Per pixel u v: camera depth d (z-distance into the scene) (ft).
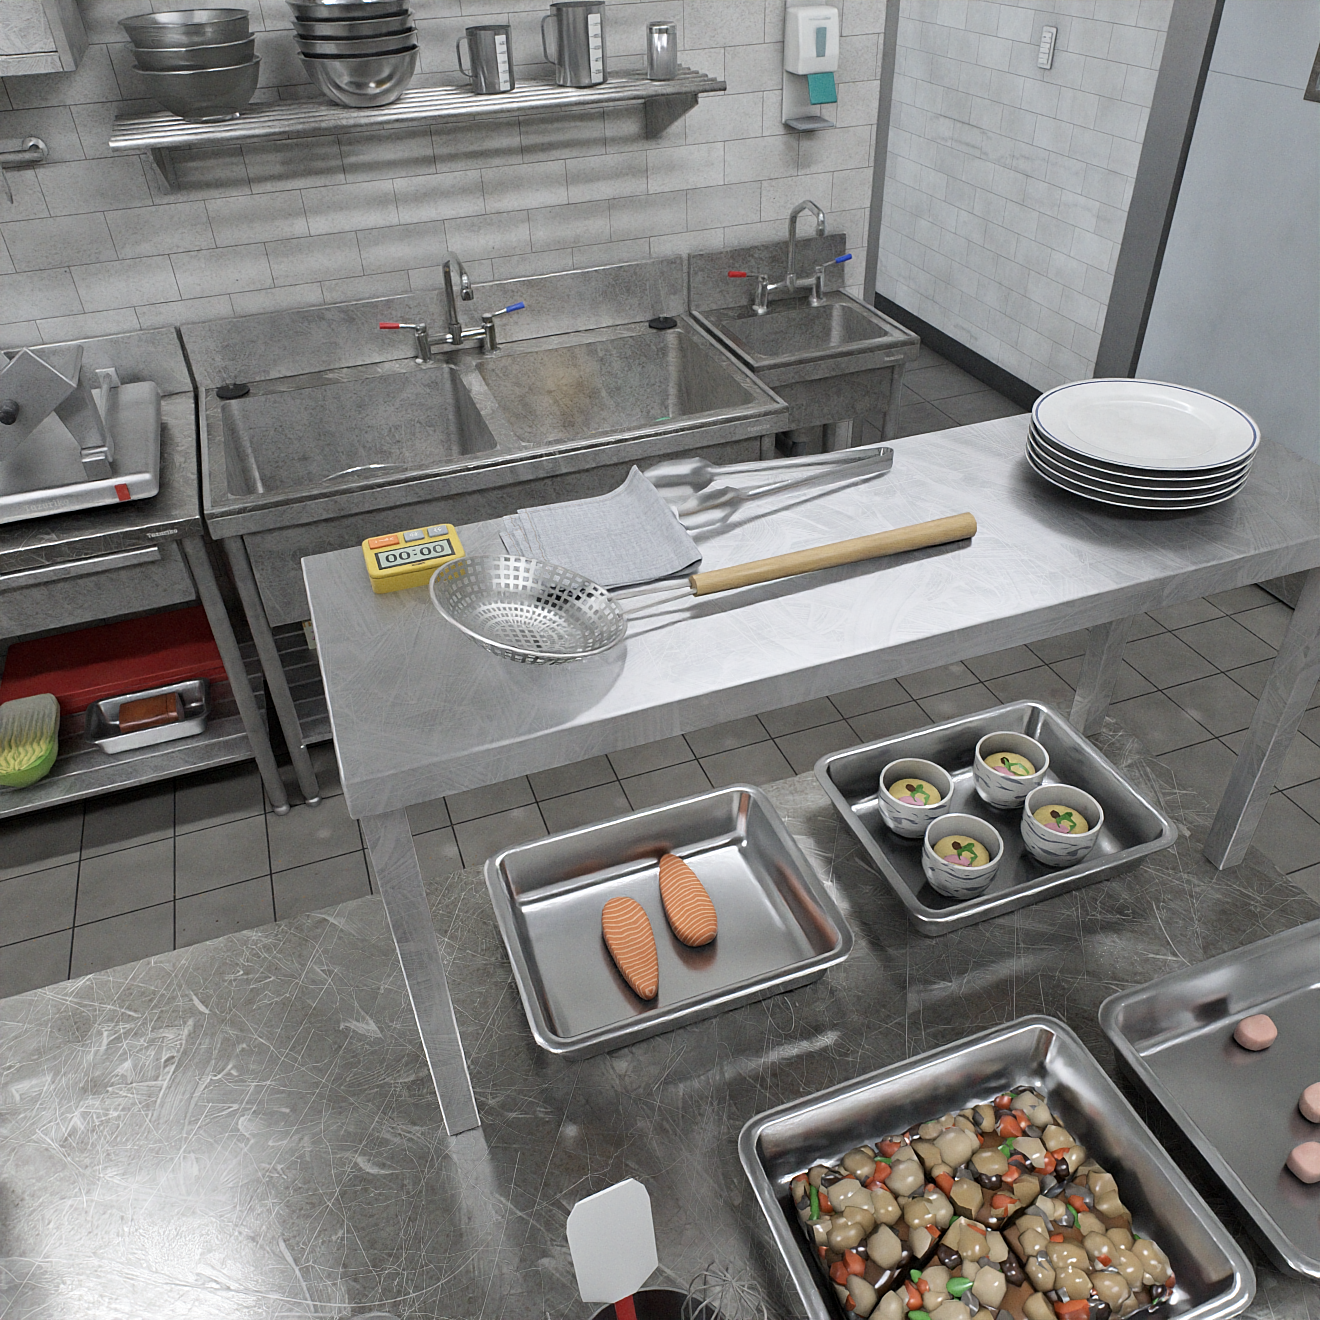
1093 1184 2.939
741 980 3.368
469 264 8.458
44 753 7.534
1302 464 3.284
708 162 8.657
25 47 5.936
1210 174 9.783
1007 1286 2.740
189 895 7.648
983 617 2.692
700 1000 3.307
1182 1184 2.816
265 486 8.496
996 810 4.206
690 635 2.667
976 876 3.707
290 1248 2.960
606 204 8.564
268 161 7.595
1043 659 9.541
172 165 7.394
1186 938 3.699
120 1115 3.291
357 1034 3.493
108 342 7.827
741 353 8.445
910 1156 3.000
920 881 3.932
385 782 2.316
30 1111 3.310
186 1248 2.969
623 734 2.477
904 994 3.553
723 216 8.947
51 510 6.514
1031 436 3.241
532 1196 3.055
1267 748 3.585
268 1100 3.316
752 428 7.656
